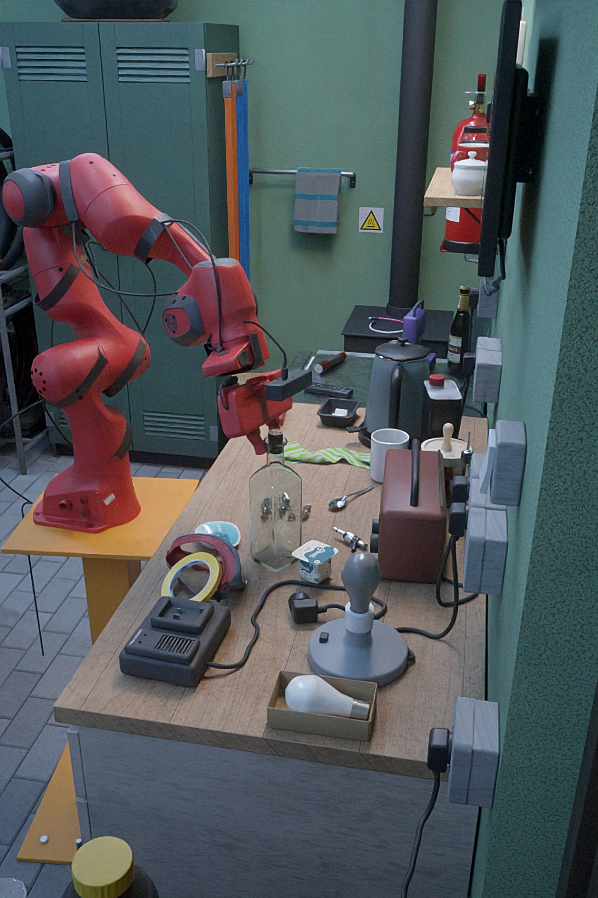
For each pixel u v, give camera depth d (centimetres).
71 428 176.1
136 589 147.7
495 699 109.4
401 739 116.4
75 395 166.9
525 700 89.1
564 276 74.8
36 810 218.2
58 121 335.5
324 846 123.4
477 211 263.4
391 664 126.9
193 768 122.0
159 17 328.8
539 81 137.5
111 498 180.2
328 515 171.4
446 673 128.7
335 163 369.8
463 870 120.1
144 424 384.3
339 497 178.2
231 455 195.9
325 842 123.1
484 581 115.0
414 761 113.1
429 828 118.1
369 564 123.1
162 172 336.0
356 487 182.3
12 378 367.3
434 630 138.1
